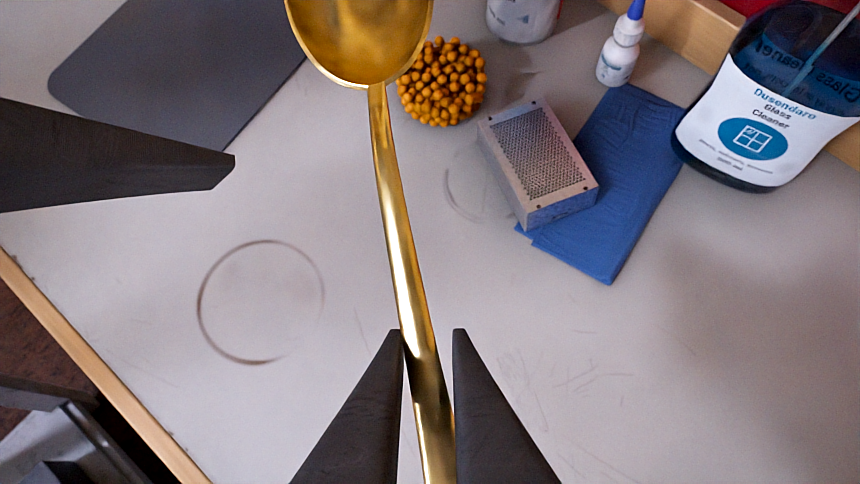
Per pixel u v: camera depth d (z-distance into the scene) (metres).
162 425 0.458
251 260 0.500
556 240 0.494
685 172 0.513
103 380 0.470
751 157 0.458
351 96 0.549
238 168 0.529
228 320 0.483
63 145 0.122
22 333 1.418
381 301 0.484
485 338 0.471
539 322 0.474
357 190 0.518
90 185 0.130
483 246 0.497
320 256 0.499
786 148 0.435
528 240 0.497
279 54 0.564
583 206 0.487
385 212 0.179
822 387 0.451
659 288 0.480
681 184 0.510
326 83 0.555
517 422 0.144
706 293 0.478
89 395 1.328
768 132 0.430
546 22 0.539
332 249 0.500
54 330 0.485
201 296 0.490
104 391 0.467
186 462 0.448
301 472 0.131
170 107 0.548
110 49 0.572
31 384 1.141
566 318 0.475
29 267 0.504
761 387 0.452
